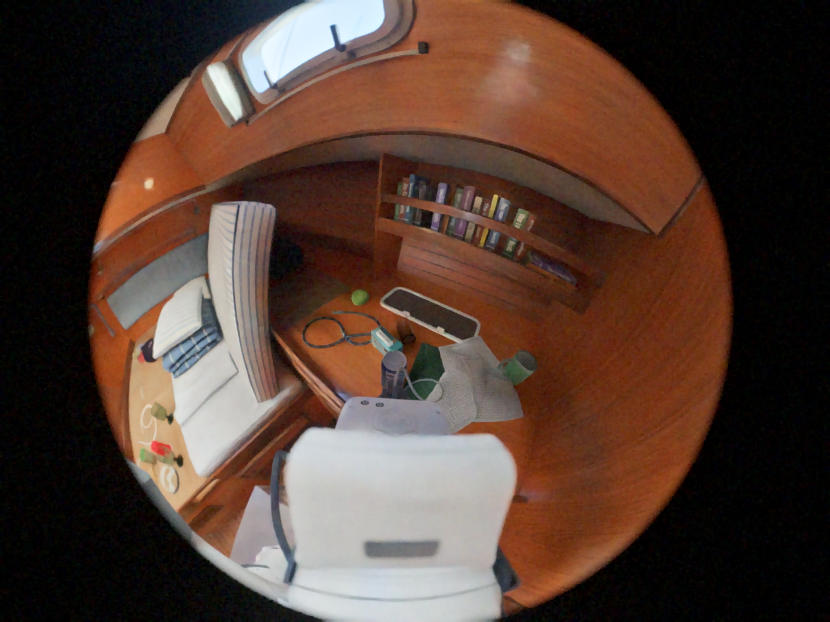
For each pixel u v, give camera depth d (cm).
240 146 28.5
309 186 88.4
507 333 66.0
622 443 9.2
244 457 37.2
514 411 40.1
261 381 45.1
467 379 47.0
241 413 44.5
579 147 12.5
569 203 42.3
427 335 59.8
